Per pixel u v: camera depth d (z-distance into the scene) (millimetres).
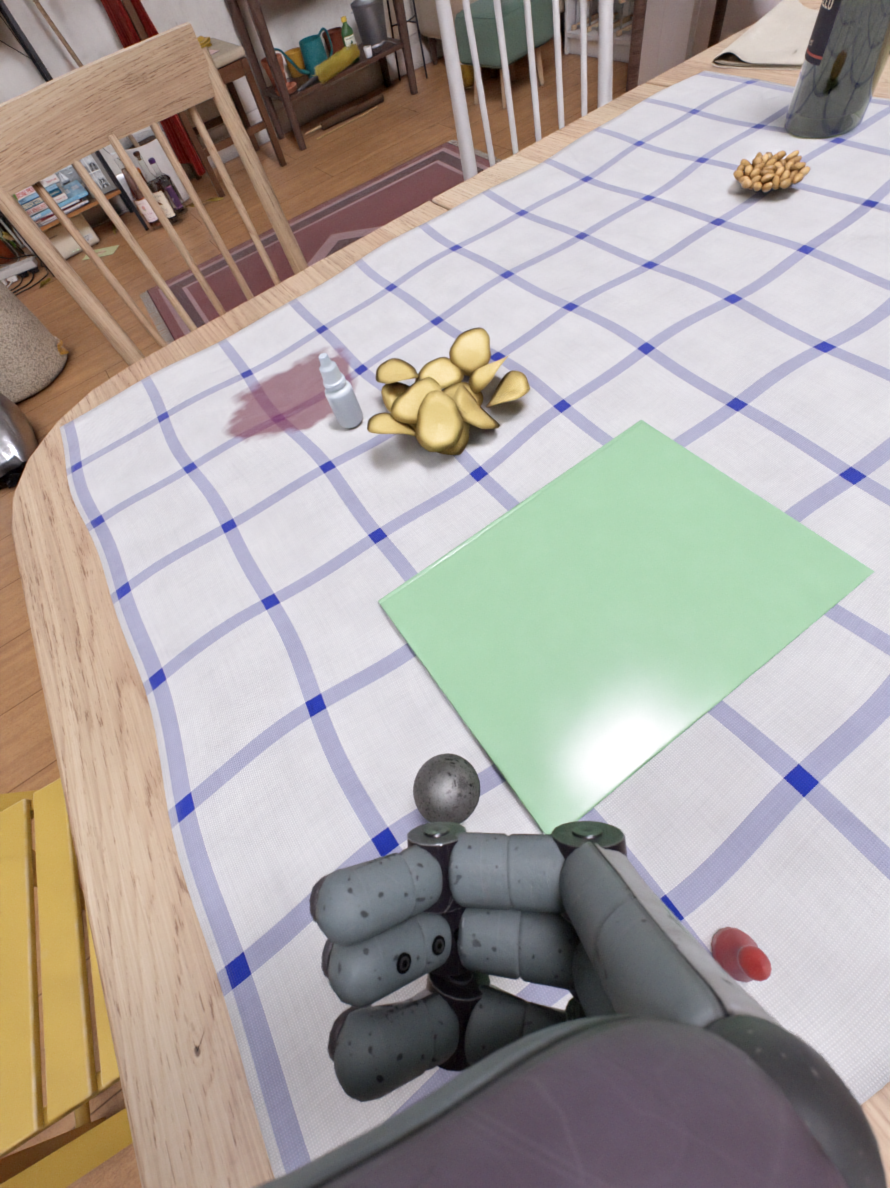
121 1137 531
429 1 2828
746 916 210
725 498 303
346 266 554
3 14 2153
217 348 516
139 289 2301
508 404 394
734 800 232
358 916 89
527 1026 99
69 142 715
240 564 362
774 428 335
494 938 104
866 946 199
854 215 434
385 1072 89
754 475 319
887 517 288
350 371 454
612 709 253
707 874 220
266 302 546
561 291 456
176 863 265
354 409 399
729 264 431
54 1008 493
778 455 323
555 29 1026
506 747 253
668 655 262
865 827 218
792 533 283
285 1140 202
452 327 459
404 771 267
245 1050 219
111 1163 771
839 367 351
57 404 1923
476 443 379
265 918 243
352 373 452
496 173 601
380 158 2560
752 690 255
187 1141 208
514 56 2415
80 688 333
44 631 365
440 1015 99
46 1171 483
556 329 430
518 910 101
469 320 460
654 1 1751
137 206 2661
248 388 470
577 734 250
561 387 393
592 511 316
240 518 385
